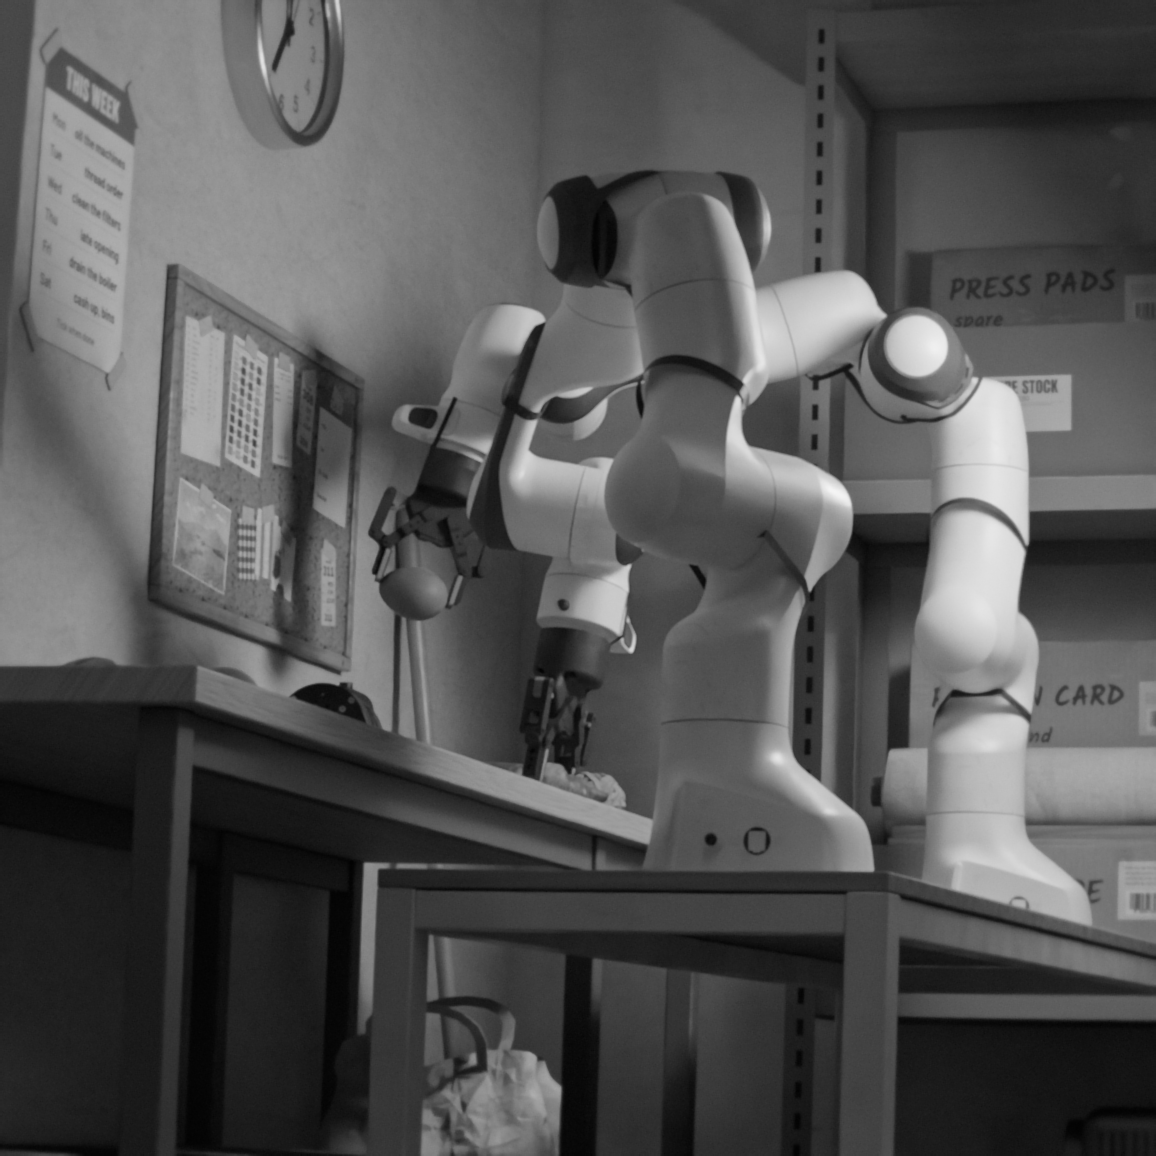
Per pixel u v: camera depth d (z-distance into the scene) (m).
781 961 3.469
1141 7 3.939
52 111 3.096
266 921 3.600
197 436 3.411
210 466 3.445
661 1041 4.350
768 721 2.716
